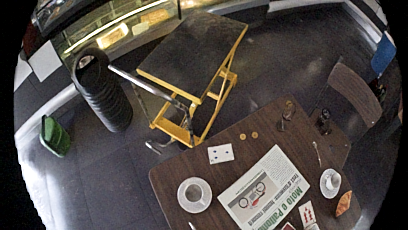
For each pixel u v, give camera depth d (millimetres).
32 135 1410
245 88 1765
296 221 512
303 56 2030
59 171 1279
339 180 524
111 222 1112
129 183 1300
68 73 1274
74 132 1517
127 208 1191
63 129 1390
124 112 1435
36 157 1311
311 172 604
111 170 1346
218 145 678
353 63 2041
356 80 798
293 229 489
